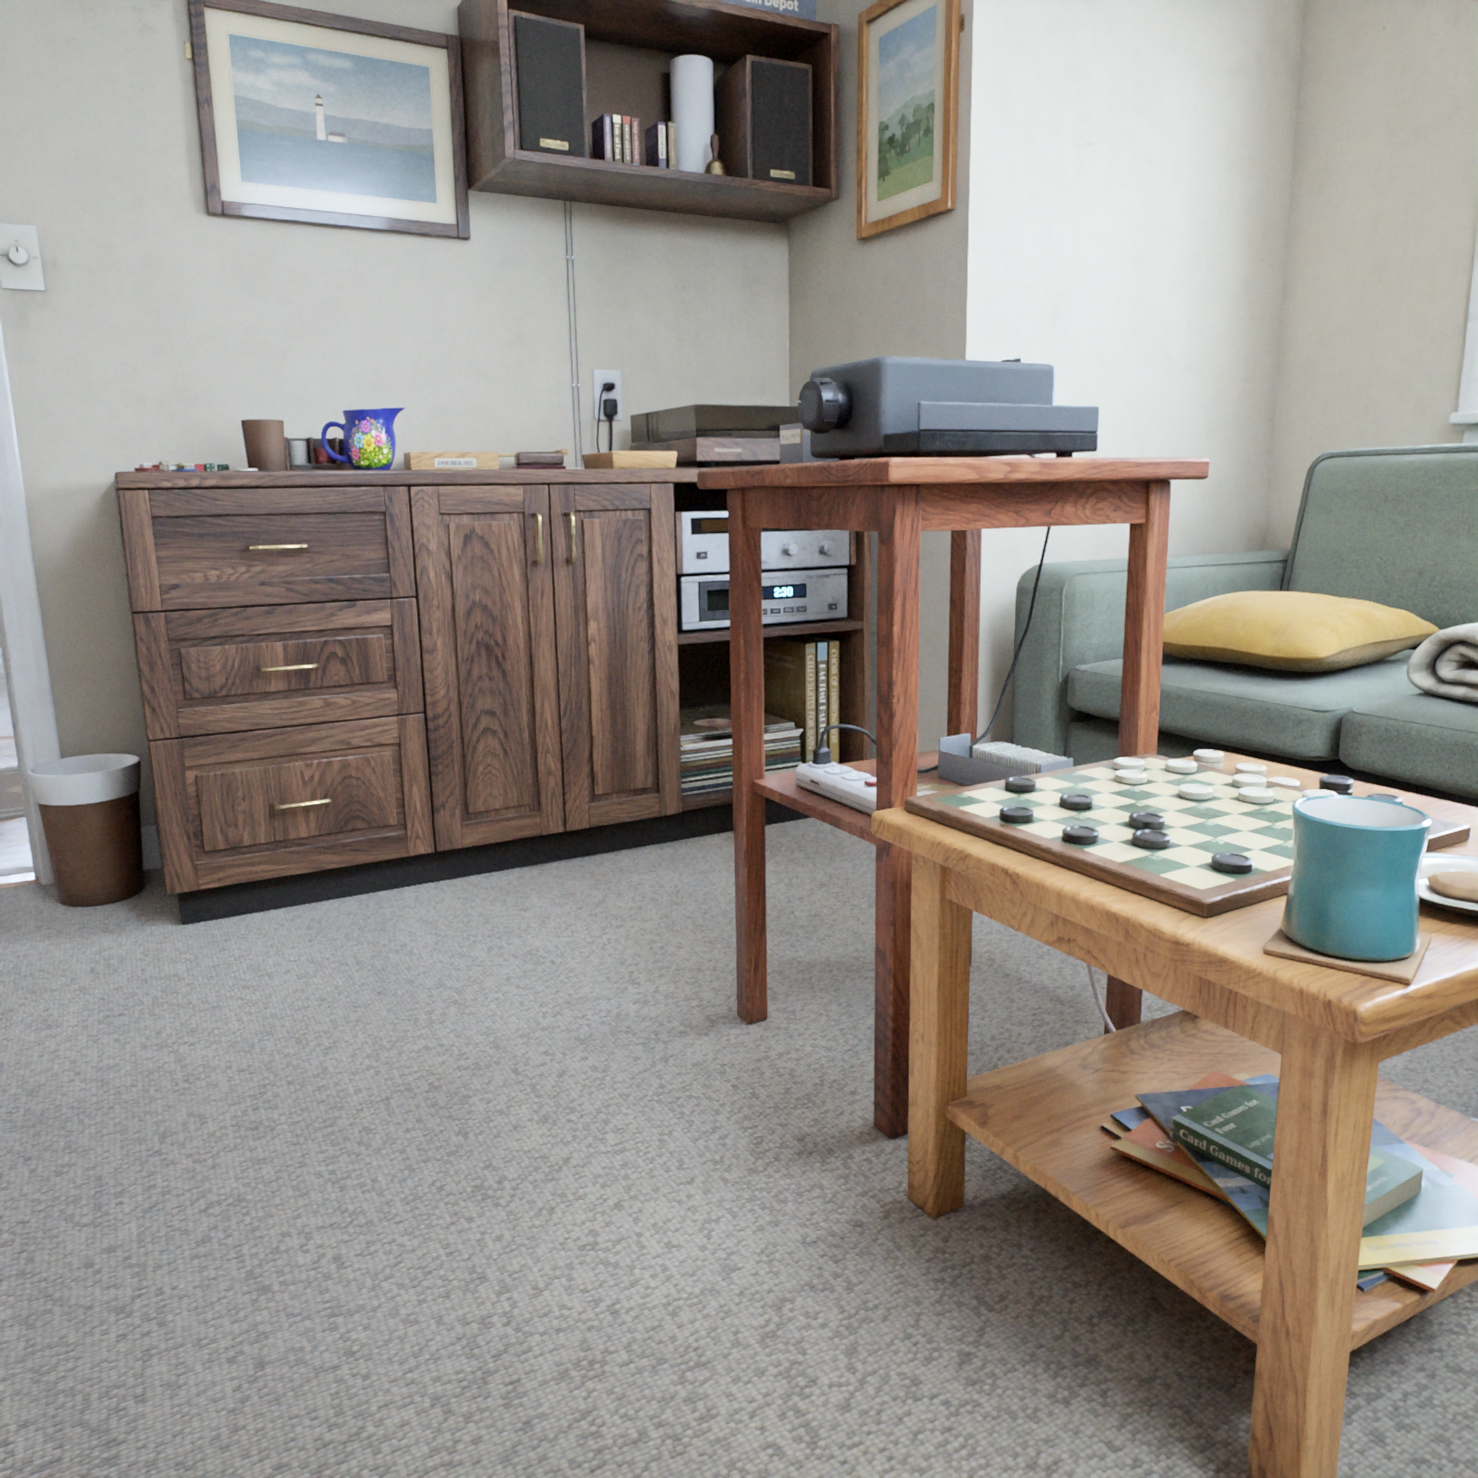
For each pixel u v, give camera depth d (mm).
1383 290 2519
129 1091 1492
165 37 2179
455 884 2270
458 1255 1157
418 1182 1282
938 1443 918
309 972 1858
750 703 1557
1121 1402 956
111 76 2149
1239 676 1994
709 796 2537
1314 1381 808
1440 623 2163
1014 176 2310
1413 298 2464
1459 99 2340
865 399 1305
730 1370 999
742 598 1525
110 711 2326
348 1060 1564
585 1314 1070
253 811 2053
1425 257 2433
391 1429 942
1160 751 2062
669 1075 1508
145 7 2156
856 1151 1327
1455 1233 936
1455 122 2351
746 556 1517
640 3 2365
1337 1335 812
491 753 2245
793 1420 944
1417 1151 1059
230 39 2222
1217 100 2532
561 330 2631
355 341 2427
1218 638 2002
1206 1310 1061
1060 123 2342
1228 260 2629
